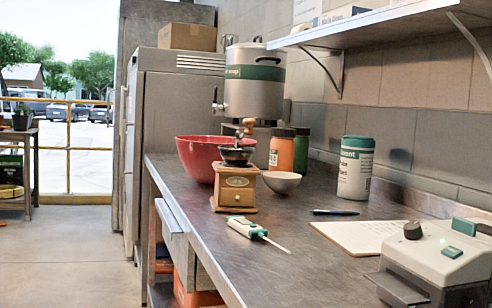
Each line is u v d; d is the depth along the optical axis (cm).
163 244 293.0
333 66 171.9
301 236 90.6
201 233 88.6
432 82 117.4
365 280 68.1
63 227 361.8
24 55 4739.7
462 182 106.1
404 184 128.7
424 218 111.4
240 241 85.0
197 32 236.1
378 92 142.5
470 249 50.7
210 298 173.6
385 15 94.3
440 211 111.2
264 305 57.9
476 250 50.0
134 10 333.4
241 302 59.4
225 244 82.6
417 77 123.5
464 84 105.7
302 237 89.9
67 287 248.0
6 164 393.0
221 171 104.9
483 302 51.0
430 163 117.9
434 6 79.0
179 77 218.8
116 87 338.2
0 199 362.0
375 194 140.3
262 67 174.5
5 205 361.9
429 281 50.7
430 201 115.1
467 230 55.4
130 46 336.7
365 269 73.0
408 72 127.5
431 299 50.0
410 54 126.5
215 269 73.2
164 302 199.4
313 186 149.4
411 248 55.7
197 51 219.7
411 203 122.8
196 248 88.4
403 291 52.5
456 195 108.0
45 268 272.3
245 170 106.1
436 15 92.9
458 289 49.0
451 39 109.9
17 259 282.2
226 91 183.9
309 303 59.1
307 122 193.9
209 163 134.0
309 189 143.5
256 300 59.3
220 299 175.2
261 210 111.2
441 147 113.8
